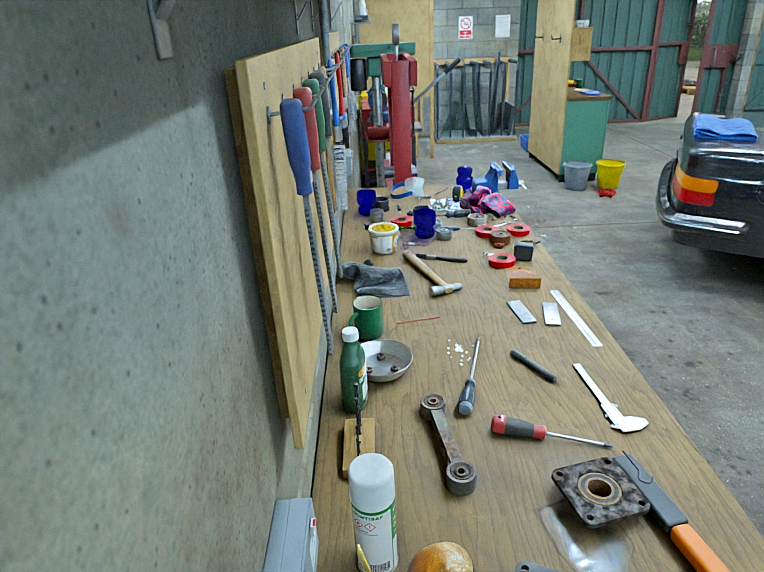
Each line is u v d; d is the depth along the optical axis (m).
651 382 2.622
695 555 0.763
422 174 6.289
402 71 2.554
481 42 7.758
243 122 0.500
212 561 0.418
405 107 2.631
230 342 0.507
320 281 0.642
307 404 0.741
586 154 5.642
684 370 2.696
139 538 0.298
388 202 2.306
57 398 0.231
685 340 2.940
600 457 0.990
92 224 0.268
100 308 0.272
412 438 1.060
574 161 5.583
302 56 0.883
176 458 0.360
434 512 0.897
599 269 3.798
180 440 0.369
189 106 0.423
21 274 0.211
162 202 0.360
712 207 3.143
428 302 1.563
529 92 8.406
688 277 3.627
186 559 0.365
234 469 0.495
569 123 5.489
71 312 0.246
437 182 5.960
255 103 0.504
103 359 0.272
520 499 0.913
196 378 0.409
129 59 0.318
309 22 1.346
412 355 1.248
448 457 0.970
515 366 1.262
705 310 3.221
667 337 2.975
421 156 7.109
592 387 1.166
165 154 0.369
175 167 0.387
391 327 1.446
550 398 1.151
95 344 0.265
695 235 3.268
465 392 1.131
